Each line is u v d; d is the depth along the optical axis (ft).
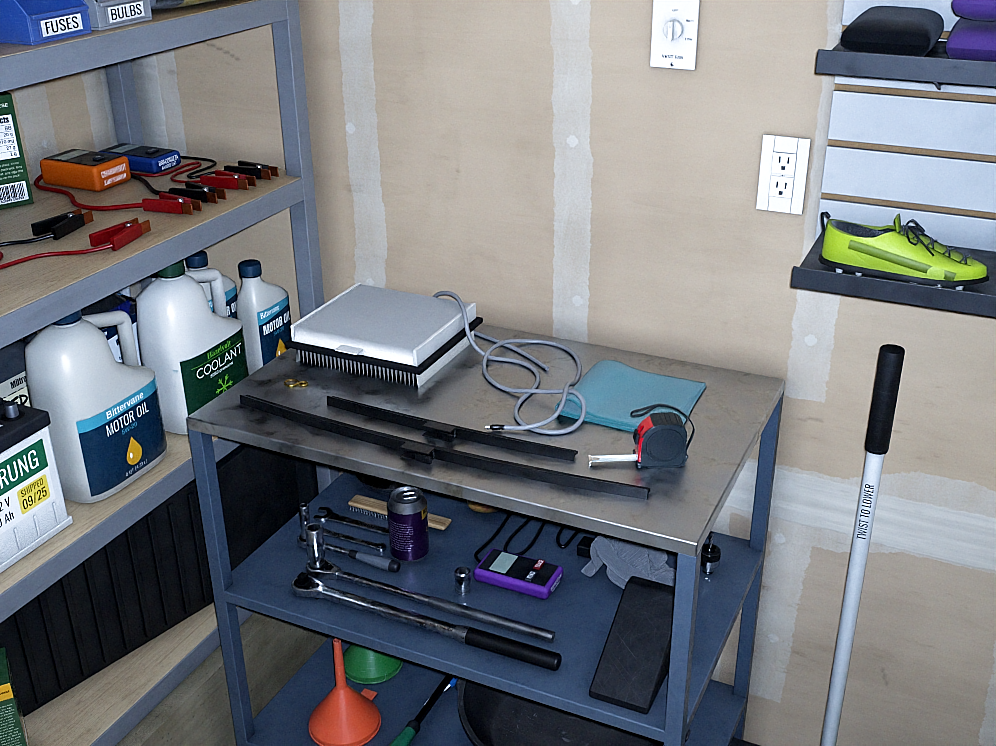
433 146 6.226
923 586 6.047
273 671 6.966
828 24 5.081
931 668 6.236
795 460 6.065
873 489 5.302
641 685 5.169
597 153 5.823
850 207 5.319
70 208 5.955
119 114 6.832
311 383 5.852
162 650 6.309
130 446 5.675
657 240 5.880
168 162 6.580
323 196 6.692
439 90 6.067
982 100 4.913
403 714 6.640
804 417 5.937
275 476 6.988
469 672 5.412
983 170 4.999
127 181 6.397
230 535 6.661
